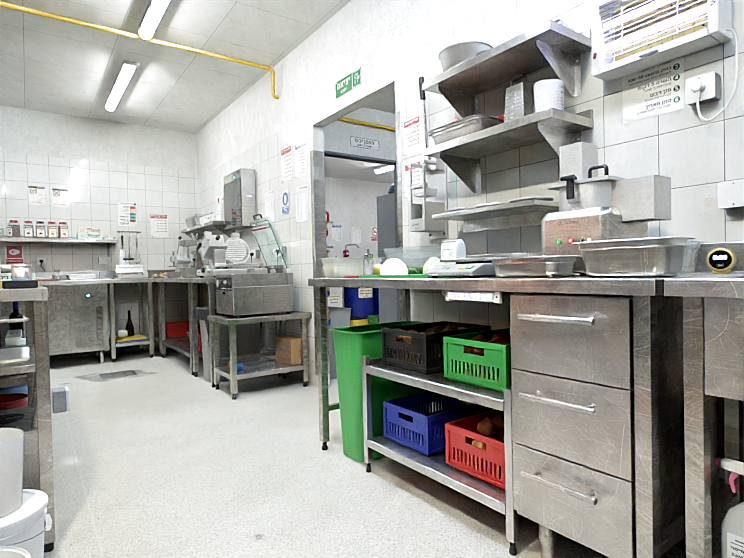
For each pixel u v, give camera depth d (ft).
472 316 8.142
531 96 6.679
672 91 5.535
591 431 4.238
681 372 4.499
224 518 5.996
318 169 12.564
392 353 7.029
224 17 11.436
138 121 19.009
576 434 4.356
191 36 12.313
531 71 7.013
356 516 5.971
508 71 6.994
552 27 5.777
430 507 6.153
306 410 10.579
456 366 6.222
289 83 13.455
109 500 6.549
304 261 13.030
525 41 6.067
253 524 5.837
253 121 15.634
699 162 5.340
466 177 7.827
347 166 25.084
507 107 6.779
